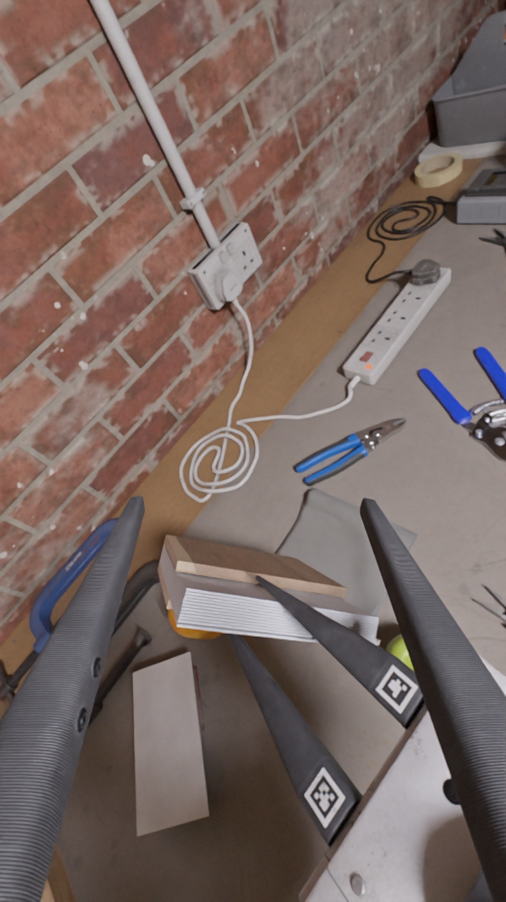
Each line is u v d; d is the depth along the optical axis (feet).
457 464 1.860
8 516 2.110
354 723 1.466
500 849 0.182
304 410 2.430
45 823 0.186
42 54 1.513
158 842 1.500
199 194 2.092
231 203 2.346
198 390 2.714
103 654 0.266
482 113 3.034
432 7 2.937
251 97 2.184
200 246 2.311
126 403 2.356
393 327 2.385
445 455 1.908
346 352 2.566
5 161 1.556
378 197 3.348
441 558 1.661
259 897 1.308
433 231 2.910
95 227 1.882
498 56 3.003
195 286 2.385
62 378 2.034
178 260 2.245
